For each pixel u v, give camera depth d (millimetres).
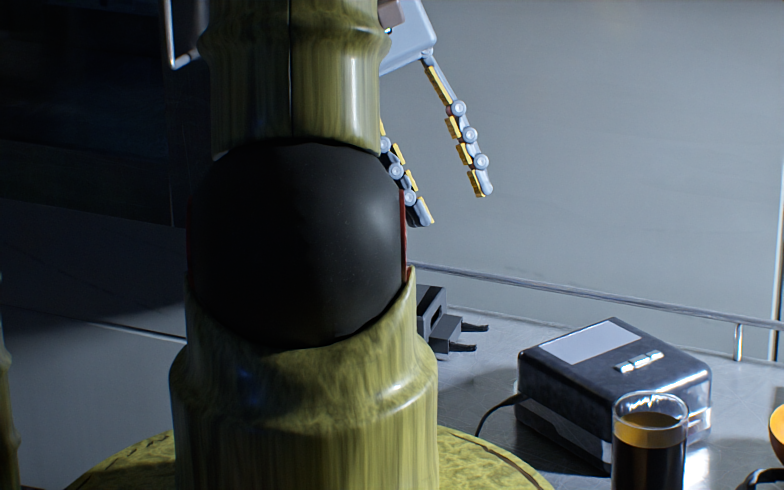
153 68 2273
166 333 2158
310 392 963
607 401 1535
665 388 1556
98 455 2282
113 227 2129
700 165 1786
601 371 1577
